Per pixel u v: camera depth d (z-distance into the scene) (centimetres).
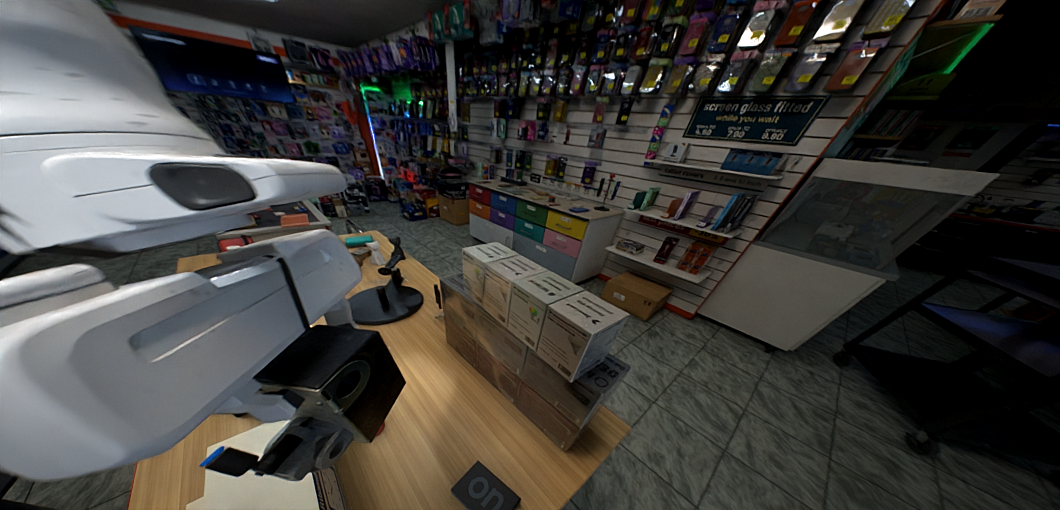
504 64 221.0
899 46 106.7
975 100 303.9
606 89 172.1
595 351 30.5
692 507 102.5
